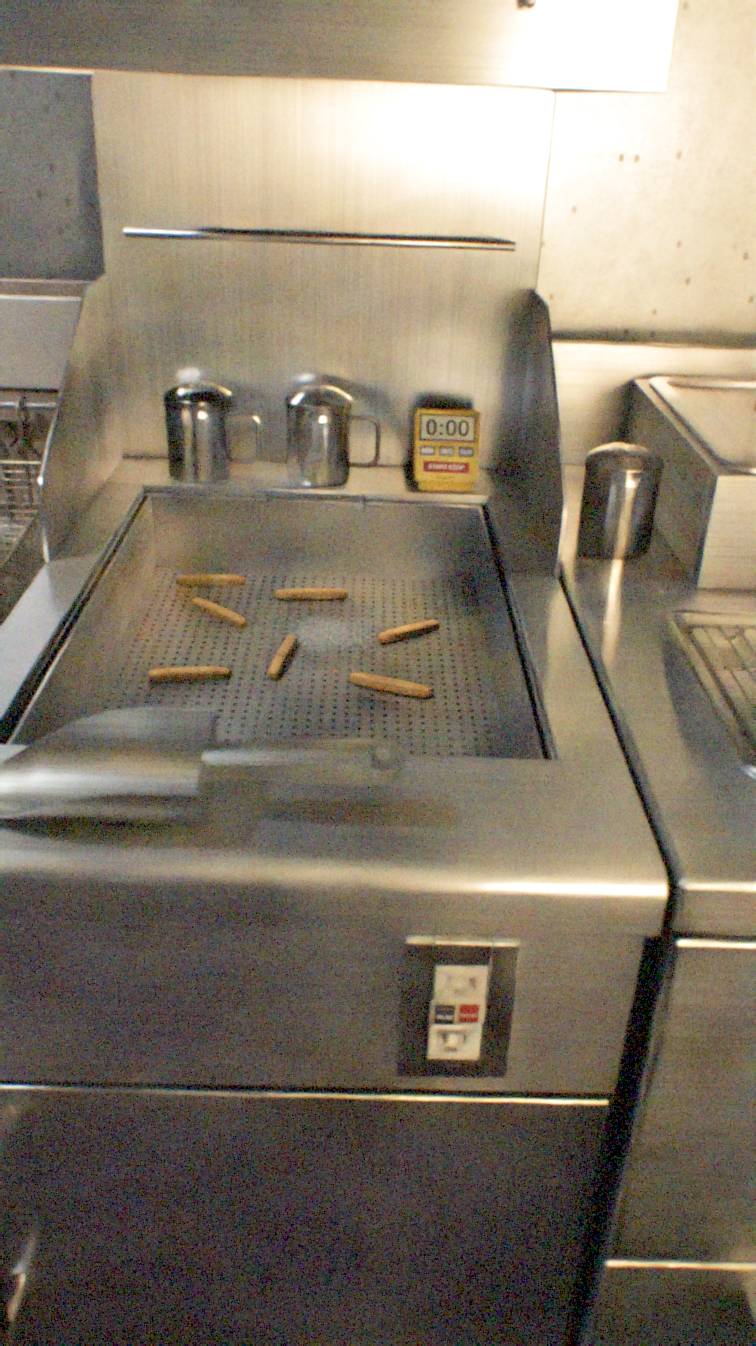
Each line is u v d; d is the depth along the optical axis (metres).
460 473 1.167
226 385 1.189
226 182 1.092
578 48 0.642
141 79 1.049
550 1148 0.726
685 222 1.271
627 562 1.002
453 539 1.170
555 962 0.650
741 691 0.748
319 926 0.607
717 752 0.713
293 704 0.931
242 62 0.645
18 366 1.141
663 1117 0.686
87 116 1.217
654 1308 0.782
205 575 1.146
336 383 1.189
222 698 0.936
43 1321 0.818
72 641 0.853
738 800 0.664
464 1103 0.705
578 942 0.642
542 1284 0.798
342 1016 0.671
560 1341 0.832
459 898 0.598
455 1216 0.760
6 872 0.591
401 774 0.616
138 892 0.595
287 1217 0.760
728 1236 0.743
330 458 1.148
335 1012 0.669
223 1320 0.818
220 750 0.612
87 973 0.653
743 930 0.609
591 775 0.683
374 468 1.226
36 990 0.660
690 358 1.204
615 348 1.199
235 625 1.059
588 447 1.252
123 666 0.981
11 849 0.598
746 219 1.270
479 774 0.680
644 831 0.633
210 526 1.163
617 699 0.772
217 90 1.053
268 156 1.081
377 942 0.642
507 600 0.971
